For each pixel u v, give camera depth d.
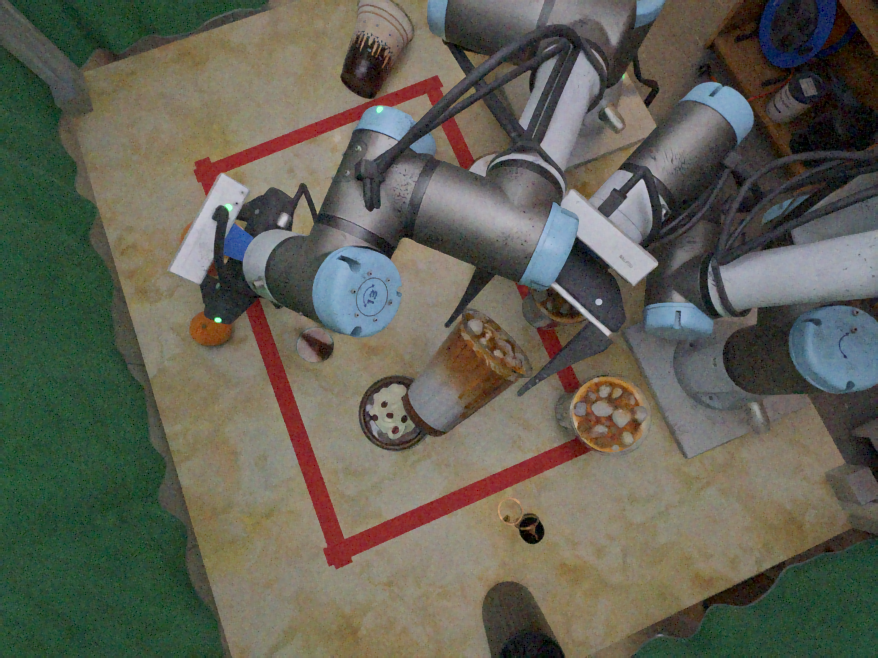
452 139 0.708
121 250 0.670
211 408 0.628
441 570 0.591
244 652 0.572
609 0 0.347
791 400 0.622
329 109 0.716
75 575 0.419
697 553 0.598
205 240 0.344
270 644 0.573
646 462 0.619
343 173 0.304
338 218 0.297
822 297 0.332
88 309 0.603
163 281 0.662
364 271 0.284
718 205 0.424
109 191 0.687
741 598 1.210
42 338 0.512
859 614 0.480
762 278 0.354
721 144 0.356
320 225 0.302
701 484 0.614
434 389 0.439
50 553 0.421
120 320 0.930
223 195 0.346
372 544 0.596
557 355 0.416
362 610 0.582
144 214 0.681
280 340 0.647
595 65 0.340
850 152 0.342
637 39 0.539
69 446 0.480
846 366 0.424
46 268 0.538
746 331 0.528
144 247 0.671
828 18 1.284
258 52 0.735
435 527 0.601
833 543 1.290
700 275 0.390
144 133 0.706
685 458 0.620
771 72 1.514
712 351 0.567
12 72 0.623
